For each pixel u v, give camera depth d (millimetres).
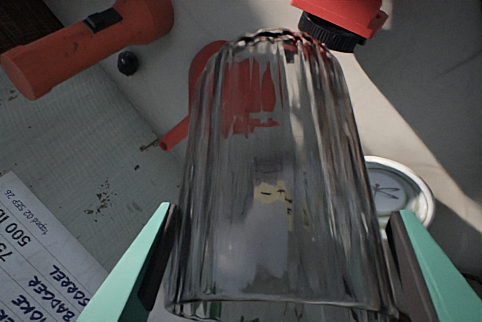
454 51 181
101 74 424
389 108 227
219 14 263
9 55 211
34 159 363
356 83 230
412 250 69
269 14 236
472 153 211
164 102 394
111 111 423
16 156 354
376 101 229
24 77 214
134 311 71
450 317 55
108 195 401
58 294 351
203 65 281
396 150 245
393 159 251
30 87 220
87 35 242
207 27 279
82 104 403
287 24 233
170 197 447
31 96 230
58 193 370
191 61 319
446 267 63
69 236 368
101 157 405
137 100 429
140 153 434
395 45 198
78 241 373
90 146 400
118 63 357
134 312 71
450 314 55
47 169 368
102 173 402
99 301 68
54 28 421
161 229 86
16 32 394
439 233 269
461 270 280
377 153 257
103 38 251
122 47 274
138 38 280
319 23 177
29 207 351
